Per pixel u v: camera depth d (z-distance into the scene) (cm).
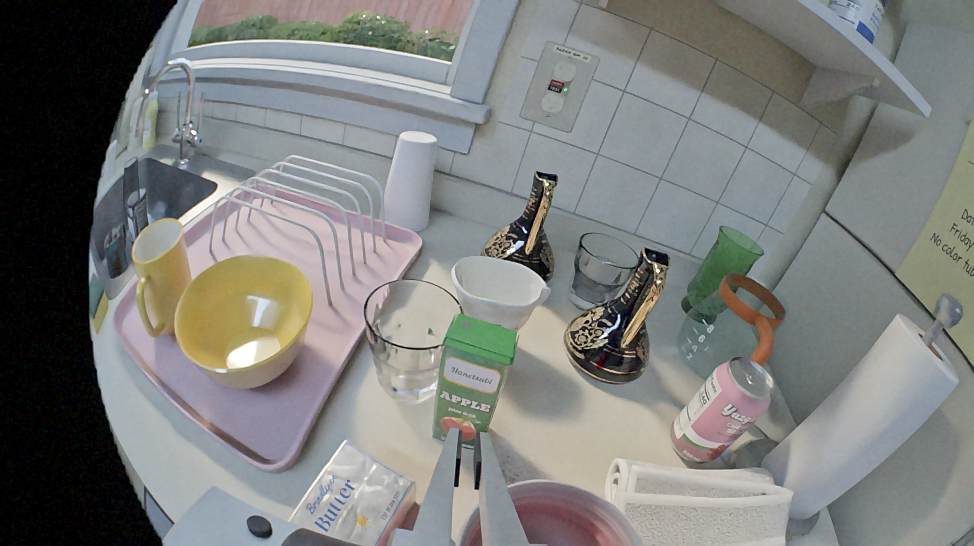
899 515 26.6
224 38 257.3
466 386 24.9
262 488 17.6
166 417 14.6
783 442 36.0
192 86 32.0
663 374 47.5
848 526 33.1
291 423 23.1
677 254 65.6
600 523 18.2
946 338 29.8
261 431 20.8
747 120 53.7
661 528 25.9
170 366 18.0
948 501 20.8
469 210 60.4
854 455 26.7
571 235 63.2
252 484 17.2
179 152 40.4
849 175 53.2
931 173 35.5
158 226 18.5
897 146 42.4
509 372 38.8
